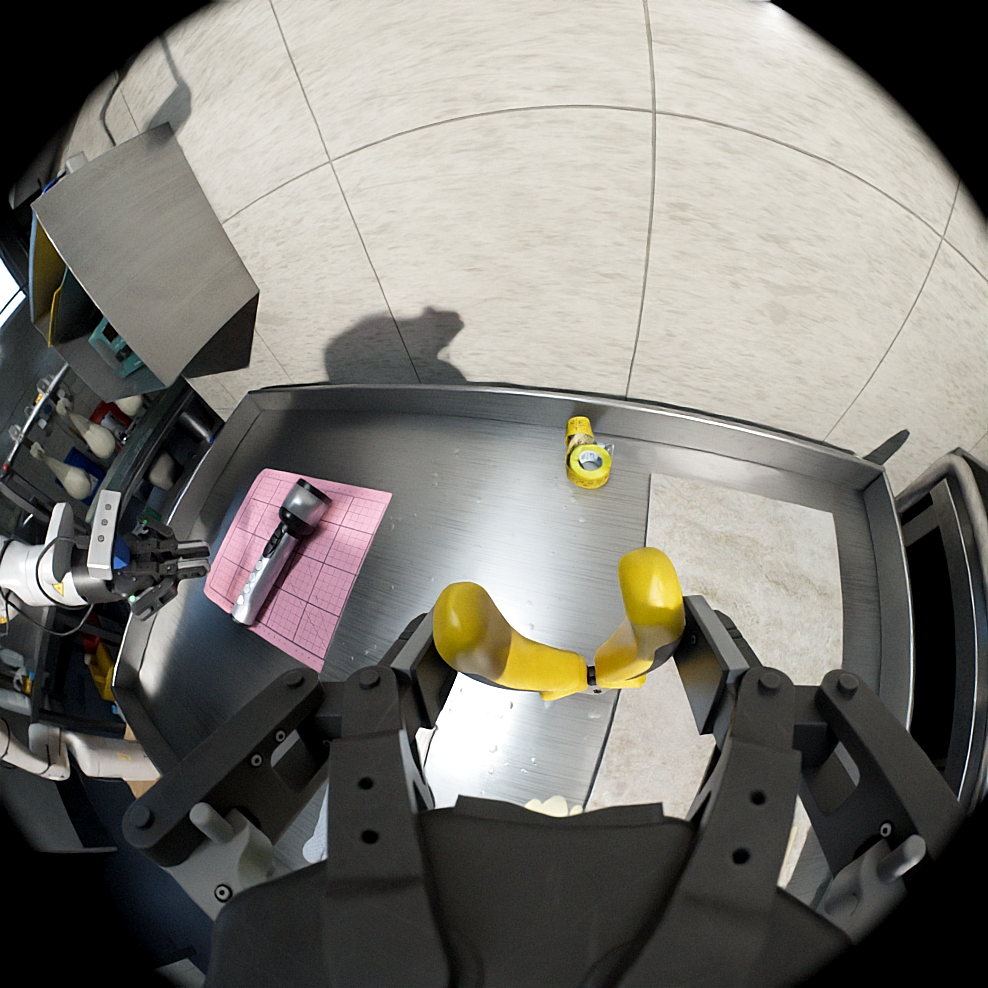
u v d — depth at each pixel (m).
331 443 0.458
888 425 0.215
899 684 0.132
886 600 0.189
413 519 0.367
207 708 0.289
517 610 0.299
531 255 0.260
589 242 0.232
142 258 0.173
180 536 0.426
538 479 0.362
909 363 0.144
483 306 0.329
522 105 0.133
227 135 0.136
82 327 0.297
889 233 0.074
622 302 0.275
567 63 0.092
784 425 0.310
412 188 0.217
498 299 0.316
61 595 0.148
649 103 0.104
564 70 0.098
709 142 0.113
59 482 1.295
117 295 0.165
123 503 1.070
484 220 0.238
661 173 0.153
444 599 0.072
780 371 0.257
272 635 0.326
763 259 0.174
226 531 0.423
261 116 0.127
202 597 0.373
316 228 0.263
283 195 0.222
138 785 0.329
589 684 0.150
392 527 0.367
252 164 0.179
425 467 0.400
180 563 0.264
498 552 0.330
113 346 0.338
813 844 0.106
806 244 0.139
